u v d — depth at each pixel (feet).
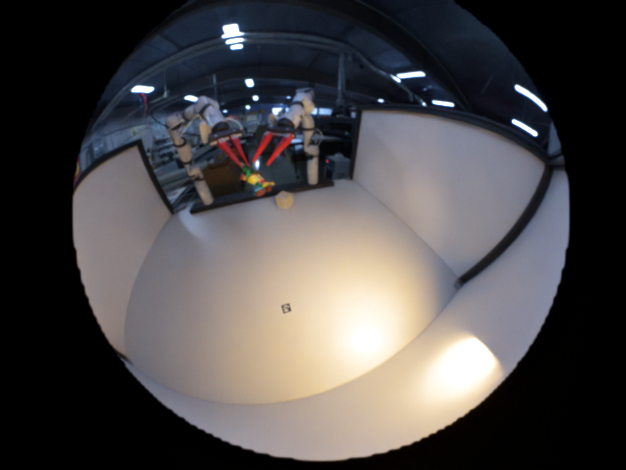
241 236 2.256
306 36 5.115
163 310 0.892
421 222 2.236
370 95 20.791
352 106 44.130
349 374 0.775
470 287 1.010
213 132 1.084
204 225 2.409
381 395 0.343
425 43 3.949
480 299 0.603
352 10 2.656
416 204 2.287
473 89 5.945
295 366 0.842
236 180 7.402
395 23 2.940
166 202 2.371
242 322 1.147
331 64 12.551
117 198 0.825
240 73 11.960
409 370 0.477
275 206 3.049
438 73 6.736
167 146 14.375
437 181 1.762
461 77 5.530
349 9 2.593
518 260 0.379
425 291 1.448
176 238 2.006
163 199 2.294
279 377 0.725
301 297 1.493
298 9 2.951
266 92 24.786
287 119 1.325
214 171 5.801
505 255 0.671
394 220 2.740
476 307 0.566
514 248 0.544
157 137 11.401
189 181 7.327
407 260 1.911
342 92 10.647
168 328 0.739
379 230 2.491
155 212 1.984
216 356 0.742
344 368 0.832
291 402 0.490
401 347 0.933
